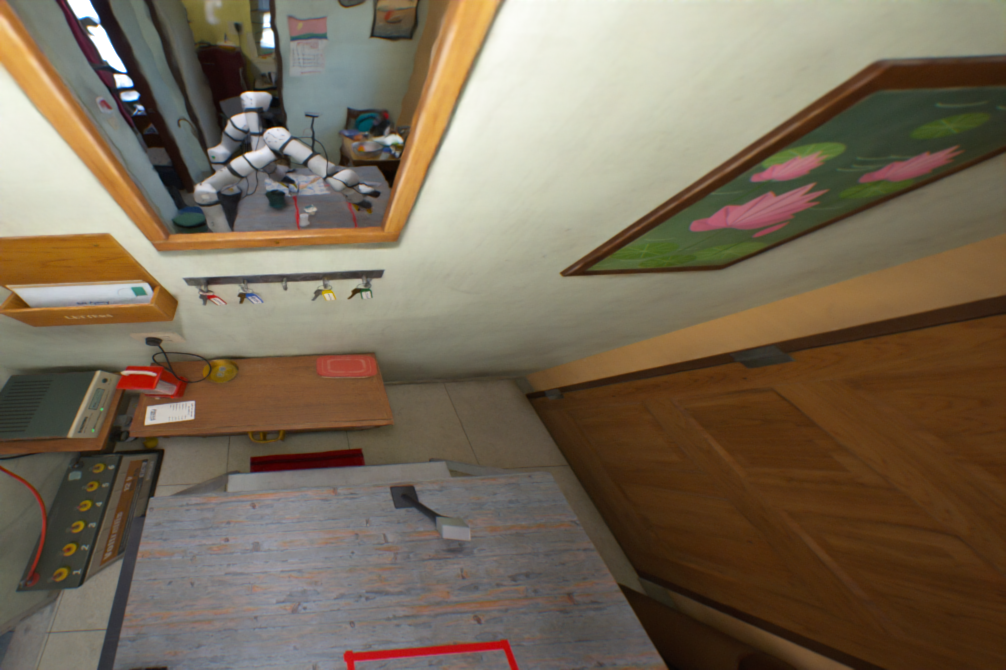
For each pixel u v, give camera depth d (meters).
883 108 0.282
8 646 1.096
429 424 1.615
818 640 0.764
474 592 0.637
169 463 1.509
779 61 0.251
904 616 0.649
